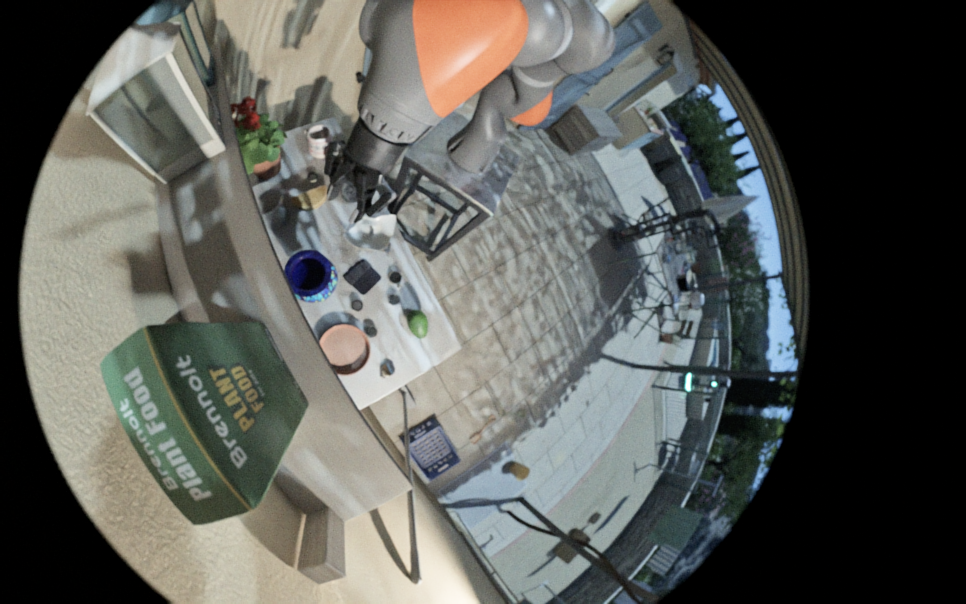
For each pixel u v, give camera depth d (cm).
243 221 25.6
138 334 7.1
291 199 68.5
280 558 13.1
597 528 202.7
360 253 75.3
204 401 9.2
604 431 211.8
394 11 10.5
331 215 74.2
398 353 74.6
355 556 23.7
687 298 354.7
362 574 20.7
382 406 152.3
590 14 14.0
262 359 19.5
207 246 23.9
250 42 45.9
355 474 25.4
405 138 22.9
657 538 122.8
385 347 73.8
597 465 205.5
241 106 38.8
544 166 229.4
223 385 11.7
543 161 230.6
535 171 222.8
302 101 93.0
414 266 79.7
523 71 37.7
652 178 371.1
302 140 74.2
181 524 7.3
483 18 9.6
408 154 83.7
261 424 13.4
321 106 103.4
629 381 234.4
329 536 18.3
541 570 168.0
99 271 10.2
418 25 11.0
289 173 71.7
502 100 56.0
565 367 200.1
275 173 68.7
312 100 95.9
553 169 233.8
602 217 251.7
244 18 33.9
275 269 26.2
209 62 21.9
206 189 24.3
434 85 15.9
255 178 68.1
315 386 25.8
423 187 165.9
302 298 54.4
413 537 41.1
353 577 18.7
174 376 7.9
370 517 39.7
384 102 18.1
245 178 26.1
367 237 76.0
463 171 89.4
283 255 68.6
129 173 15.6
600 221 248.4
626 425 228.1
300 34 54.5
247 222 25.7
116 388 6.1
